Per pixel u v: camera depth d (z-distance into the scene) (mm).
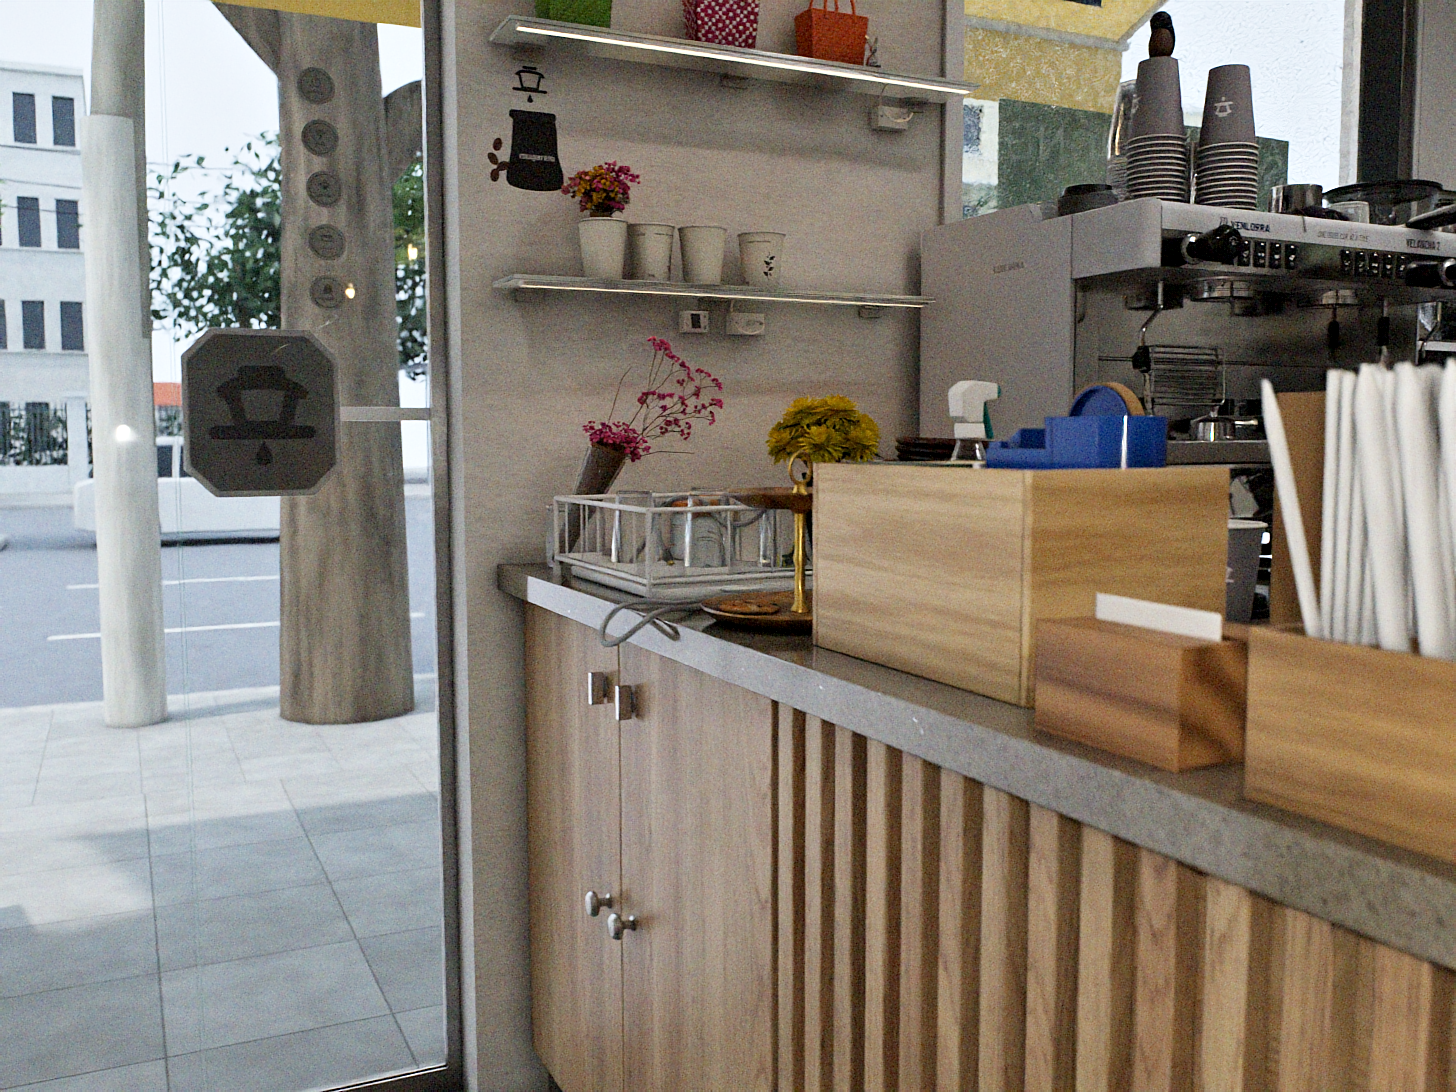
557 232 1977
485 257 1930
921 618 1045
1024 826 920
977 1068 988
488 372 1946
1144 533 964
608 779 1672
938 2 2252
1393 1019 635
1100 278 1911
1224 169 1882
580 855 1790
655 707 1512
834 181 2187
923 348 2249
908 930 1035
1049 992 877
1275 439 636
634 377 2053
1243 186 1883
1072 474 928
